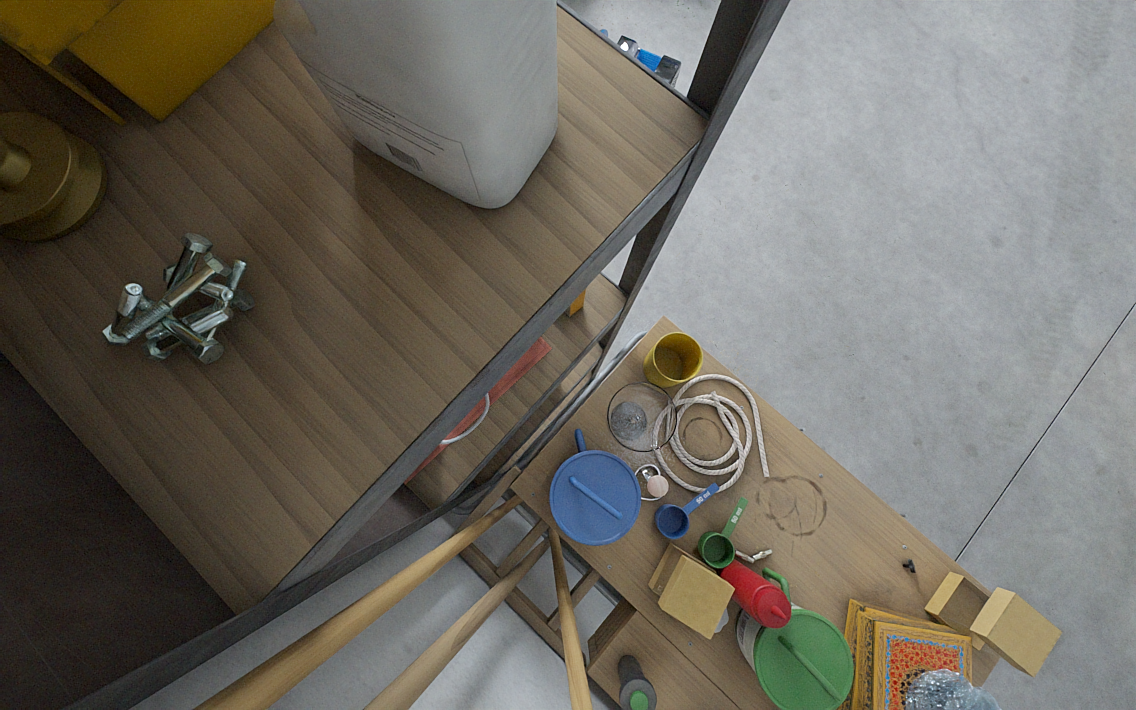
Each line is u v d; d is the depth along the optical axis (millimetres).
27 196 310
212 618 273
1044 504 1654
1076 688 1544
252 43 365
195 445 307
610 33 2020
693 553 812
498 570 827
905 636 699
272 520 298
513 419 746
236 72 360
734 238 1842
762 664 672
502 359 324
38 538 235
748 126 1936
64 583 227
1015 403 1721
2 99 356
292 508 300
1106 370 1745
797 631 681
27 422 287
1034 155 1913
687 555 811
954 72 1987
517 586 942
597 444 847
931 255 1830
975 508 1651
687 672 777
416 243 334
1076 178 1894
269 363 318
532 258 332
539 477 836
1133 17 2040
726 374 872
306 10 215
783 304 1791
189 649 222
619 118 353
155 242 334
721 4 281
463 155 271
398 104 251
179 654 215
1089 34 2024
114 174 344
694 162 358
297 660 293
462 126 245
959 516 1646
